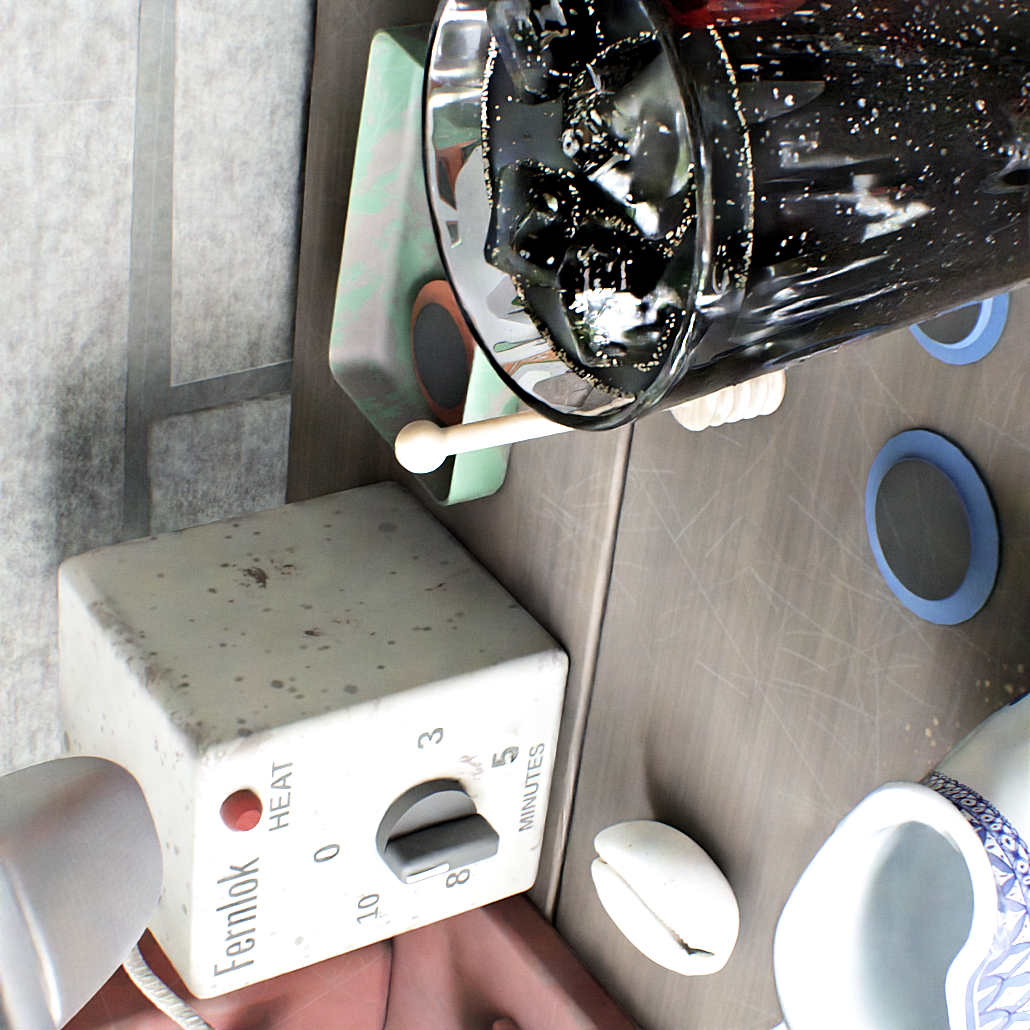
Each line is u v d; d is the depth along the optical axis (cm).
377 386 73.9
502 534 70.8
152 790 66.2
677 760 64.6
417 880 66.5
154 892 23.0
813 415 55.7
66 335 78.5
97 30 72.8
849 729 57.1
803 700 58.6
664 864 62.2
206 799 63.0
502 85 39.4
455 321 69.1
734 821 62.7
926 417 52.0
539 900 73.9
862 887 47.9
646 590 64.2
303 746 63.8
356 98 73.2
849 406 54.4
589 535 66.3
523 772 69.8
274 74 77.5
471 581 70.9
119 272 78.4
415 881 66.4
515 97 39.1
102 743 69.5
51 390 79.4
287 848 65.7
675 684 63.9
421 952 78.7
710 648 61.9
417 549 72.1
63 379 79.4
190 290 80.4
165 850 66.4
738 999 64.5
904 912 50.3
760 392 56.0
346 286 72.5
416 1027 80.5
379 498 74.5
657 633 64.2
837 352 54.4
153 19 74.0
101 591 68.2
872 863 47.4
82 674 69.7
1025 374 48.8
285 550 71.3
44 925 20.8
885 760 56.1
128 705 66.5
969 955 38.8
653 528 63.2
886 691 55.5
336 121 74.8
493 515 71.1
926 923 50.8
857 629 56.0
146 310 80.1
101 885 21.8
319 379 80.1
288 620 68.0
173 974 77.1
